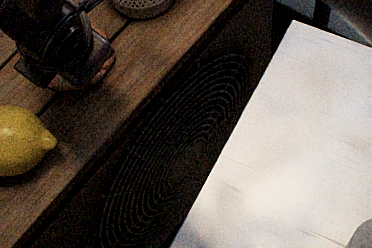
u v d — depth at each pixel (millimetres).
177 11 684
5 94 653
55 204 593
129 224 1108
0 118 554
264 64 1113
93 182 771
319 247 541
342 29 1419
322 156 586
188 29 670
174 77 684
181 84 826
